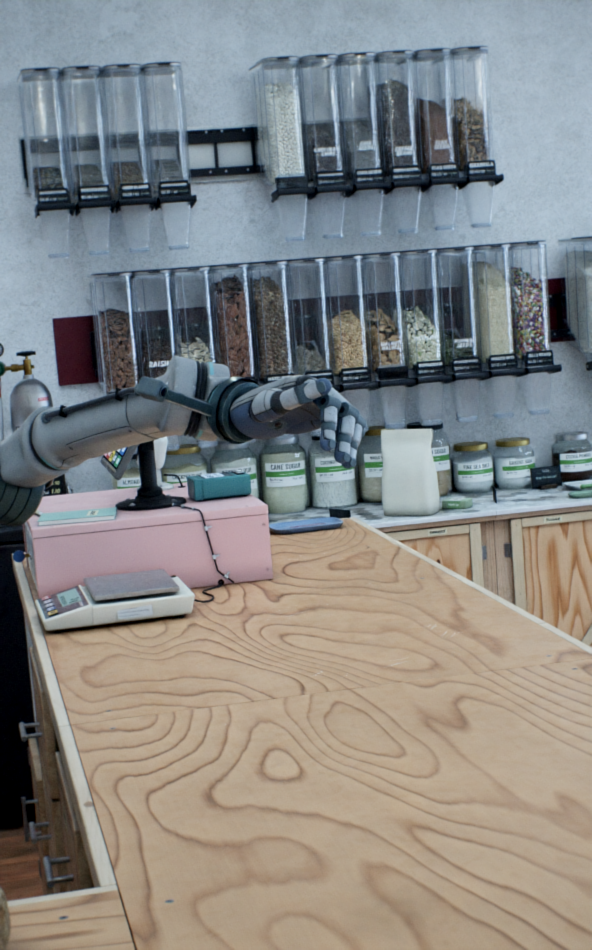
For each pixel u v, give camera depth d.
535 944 1.494
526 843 1.745
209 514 3.264
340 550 3.580
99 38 5.352
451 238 5.675
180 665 2.644
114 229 5.434
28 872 4.618
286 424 1.616
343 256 5.290
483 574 5.293
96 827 1.898
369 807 1.895
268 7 5.453
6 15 5.284
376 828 1.824
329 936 1.544
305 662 2.601
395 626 2.806
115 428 1.746
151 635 2.879
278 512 5.517
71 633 2.945
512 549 5.283
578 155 5.734
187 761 2.125
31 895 4.445
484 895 1.614
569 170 5.733
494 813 1.844
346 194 5.286
